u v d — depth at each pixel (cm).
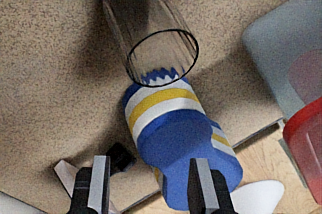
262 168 85.7
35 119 54.2
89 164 64.1
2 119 52.4
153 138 50.6
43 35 45.8
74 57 49.2
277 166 87.2
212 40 54.0
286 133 43.8
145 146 51.2
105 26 47.5
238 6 51.4
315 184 53.2
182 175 58.4
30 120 54.0
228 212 16.5
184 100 52.0
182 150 54.2
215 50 55.4
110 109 57.2
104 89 54.2
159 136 50.7
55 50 47.7
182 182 59.7
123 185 70.9
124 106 55.5
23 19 43.7
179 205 64.1
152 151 52.3
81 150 61.3
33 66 48.3
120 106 57.3
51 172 62.7
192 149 54.7
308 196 103.3
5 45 45.2
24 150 57.6
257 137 78.5
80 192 18.1
